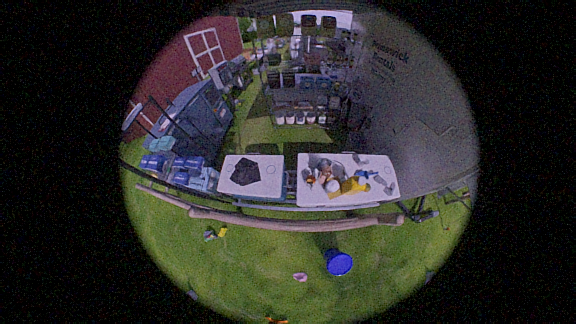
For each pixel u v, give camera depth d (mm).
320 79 1397
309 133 2205
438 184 491
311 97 1963
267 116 2488
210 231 1307
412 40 374
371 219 824
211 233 1293
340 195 844
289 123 2120
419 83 556
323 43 9460
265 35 748
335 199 833
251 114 2551
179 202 846
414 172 771
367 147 1624
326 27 666
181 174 795
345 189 780
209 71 1521
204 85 1271
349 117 1799
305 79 1360
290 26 672
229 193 920
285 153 2024
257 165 1012
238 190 907
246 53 3013
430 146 587
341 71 2250
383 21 521
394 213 670
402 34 429
